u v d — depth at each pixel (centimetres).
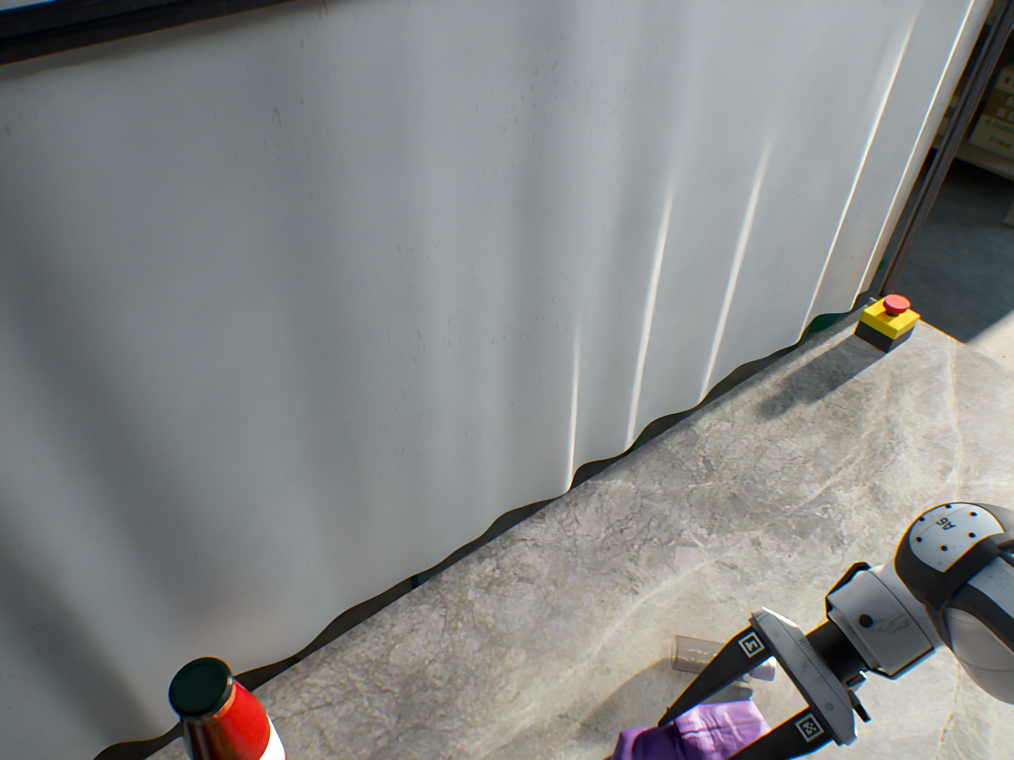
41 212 48.9
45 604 67.1
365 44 55.3
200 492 70.8
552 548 106.2
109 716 82.6
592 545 106.6
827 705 71.3
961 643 62.2
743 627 97.8
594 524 109.1
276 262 62.8
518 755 86.5
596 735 88.1
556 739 87.8
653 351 108.9
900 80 110.5
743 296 118.1
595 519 109.7
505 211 75.8
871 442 120.4
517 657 94.8
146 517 69.9
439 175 66.9
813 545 106.7
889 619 70.1
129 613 75.4
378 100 58.6
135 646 77.8
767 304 125.0
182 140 52.5
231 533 76.4
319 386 73.5
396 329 73.8
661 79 76.8
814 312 140.2
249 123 54.7
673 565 104.3
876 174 122.7
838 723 70.4
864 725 89.1
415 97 60.5
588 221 82.0
